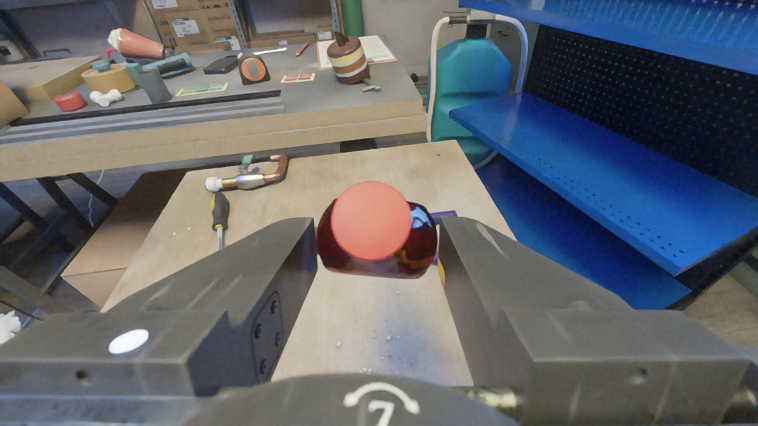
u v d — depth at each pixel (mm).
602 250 1134
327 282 410
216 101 704
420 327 356
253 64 757
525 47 1372
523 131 1105
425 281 402
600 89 1065
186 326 54
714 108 807
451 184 552
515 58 2428
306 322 369
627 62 962
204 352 51
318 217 507
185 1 2262
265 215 518
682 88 856
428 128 1697
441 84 1536
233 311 68
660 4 735
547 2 827
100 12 2334
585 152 983
